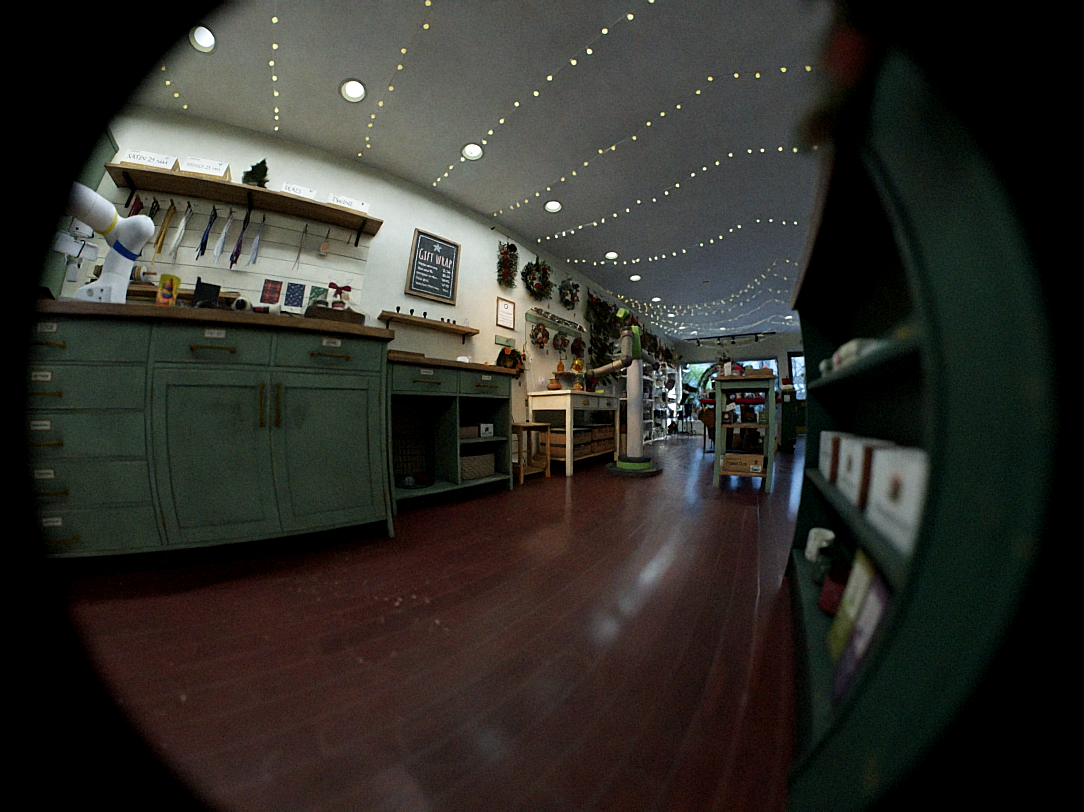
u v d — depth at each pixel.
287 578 0.589
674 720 0.280
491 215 2.229
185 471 0.450
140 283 0.424
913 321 0.207
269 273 1.022
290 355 0.747
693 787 0.151
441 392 1.518
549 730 0.292
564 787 0.185
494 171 1.657
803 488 0.618
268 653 0.306
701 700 0.307
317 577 0.646
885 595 0.149
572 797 0.168
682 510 1.383
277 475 0.708
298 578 0.608
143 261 0.432
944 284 0.074
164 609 0.233
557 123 1.214
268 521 0.663
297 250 1.125
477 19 0.507
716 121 0.989
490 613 0.635
